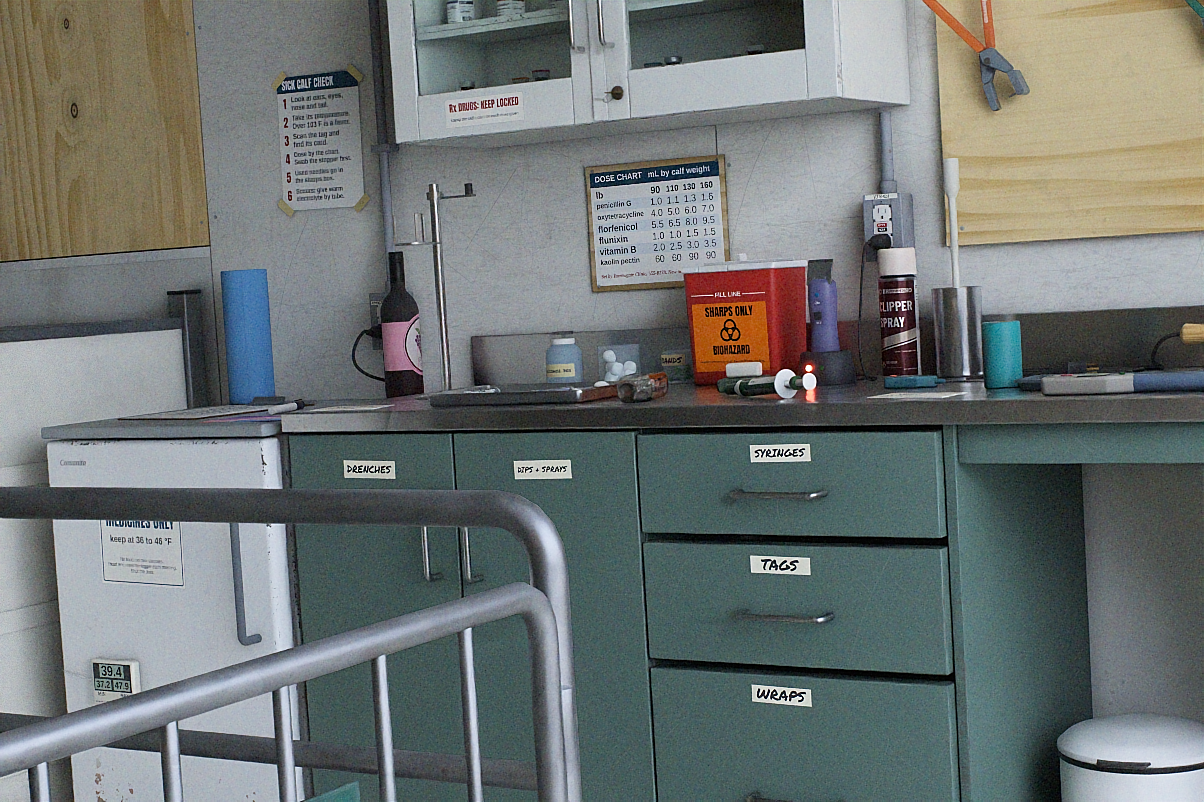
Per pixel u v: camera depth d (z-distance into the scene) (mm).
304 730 3576
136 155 4427
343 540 3437
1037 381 2911
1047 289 3363
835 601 2955
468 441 3280
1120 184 3263
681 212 3709
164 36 4354
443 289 3617
